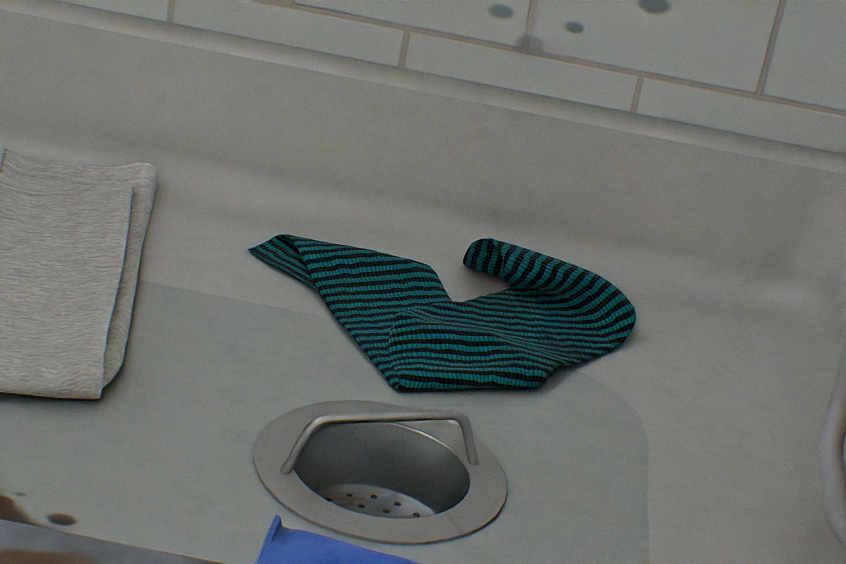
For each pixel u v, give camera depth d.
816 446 1.134
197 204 1.278
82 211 1.217
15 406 1.034
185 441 1.032
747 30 1.252
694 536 1.033
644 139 1.265
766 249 1.283
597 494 1.054
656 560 1.008
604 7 1.254
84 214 1.213
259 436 1.046
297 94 1.272
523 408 1.121
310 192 1.290
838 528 0.994
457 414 1.037
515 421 1.107
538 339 1.191
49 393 1.038
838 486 1.018
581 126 1.265
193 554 0.946
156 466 1.007
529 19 1.262
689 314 1.261
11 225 1.190
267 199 1.291
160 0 1.279
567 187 1.279
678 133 1.265
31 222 1.199
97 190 1.247
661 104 1.278
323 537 0.741
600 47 1.265
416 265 1.231
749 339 1.244
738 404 1.167
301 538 0.736
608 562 0.999
